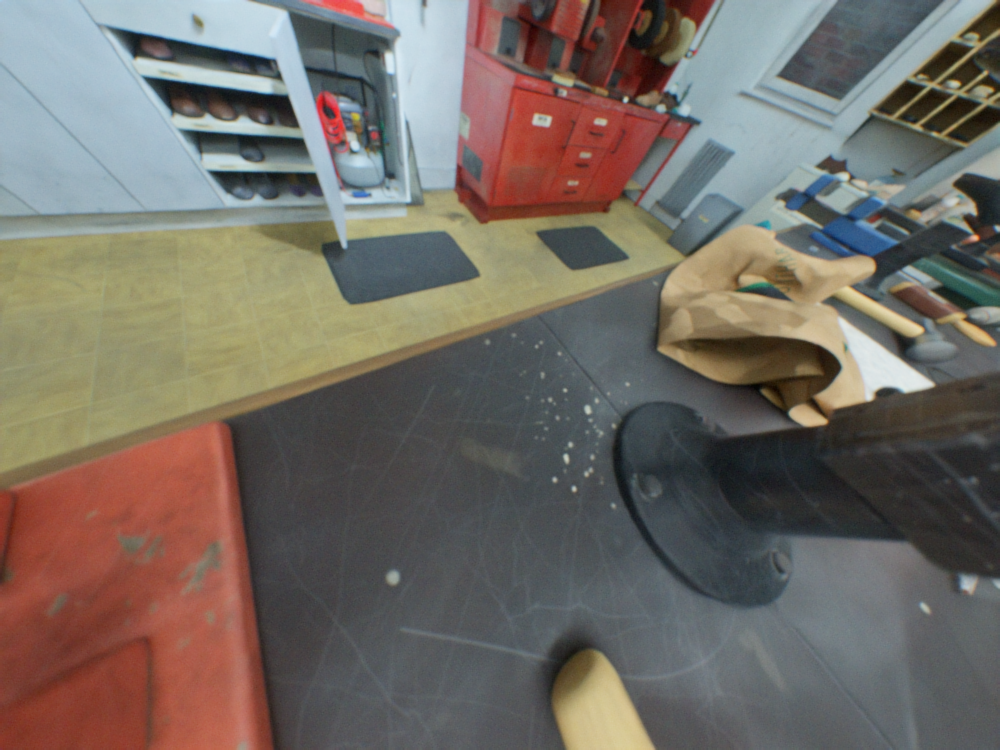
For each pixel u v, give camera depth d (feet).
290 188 4.436
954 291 2.473
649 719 0.326
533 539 0.405
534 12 4.188
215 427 0.356
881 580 0.516
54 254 3.309
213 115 3.278
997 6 4.316
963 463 0.220
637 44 5.146
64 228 3.441
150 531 0.285
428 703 0.290
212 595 0.271
